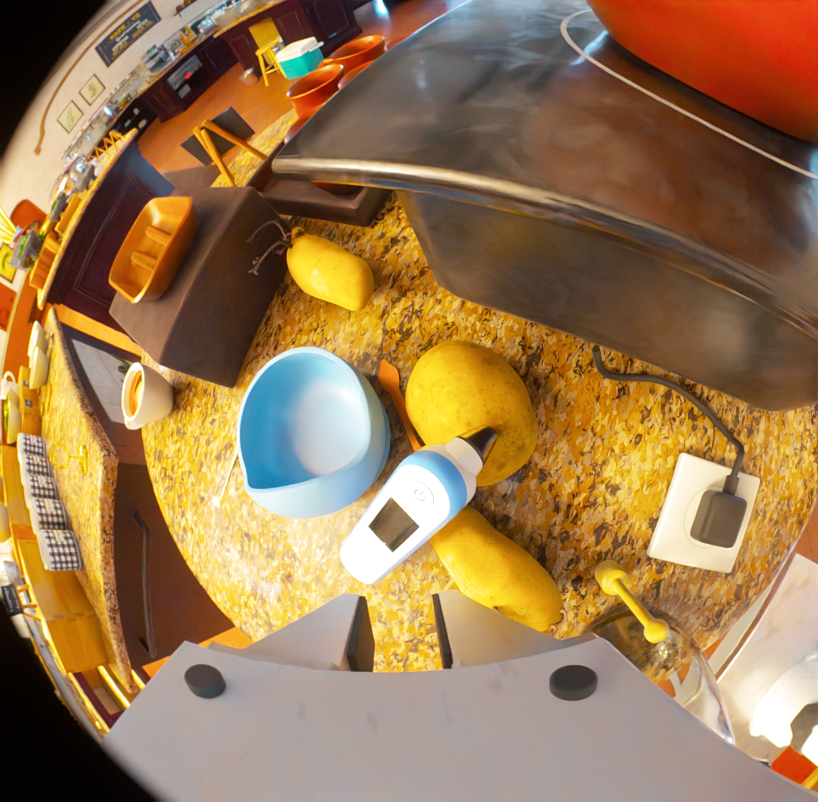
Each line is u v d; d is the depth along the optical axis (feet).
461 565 0.605
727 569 0.686
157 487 0.823
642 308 0.526
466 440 0.568
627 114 0.308
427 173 0.298
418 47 0.377
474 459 0.554
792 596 0.979
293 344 0.914
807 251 0.260
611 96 0.318
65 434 0.839
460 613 0.245
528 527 0.777
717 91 0.286
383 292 0.935
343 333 0.912
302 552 0.774
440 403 0.647
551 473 0.804
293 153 0.321
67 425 0.851
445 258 0.612
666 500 0.758
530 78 0.331
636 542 0.753
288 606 0.733
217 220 0.664
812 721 0.439
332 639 0.182
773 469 0.766
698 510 0.710
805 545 3.155
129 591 0.894
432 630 0.719
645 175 0.282
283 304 0.949
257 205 0.732
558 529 0.772
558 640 0.198
